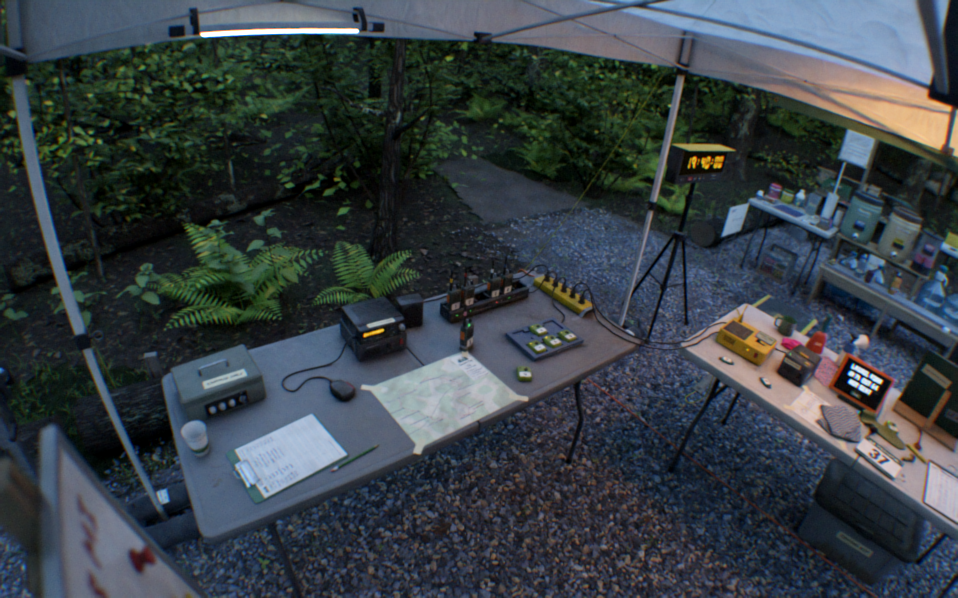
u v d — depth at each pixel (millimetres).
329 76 3957
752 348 2012
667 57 2480
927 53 1355
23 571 1346
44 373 2349
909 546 1597
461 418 1588
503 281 2217
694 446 2569
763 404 1819
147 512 1718
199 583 1572
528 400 1708
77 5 904
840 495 1879
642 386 3009
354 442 1441
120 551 412
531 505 2155
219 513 1139
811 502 2212
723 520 2126
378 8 1449
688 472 2390
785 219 4287
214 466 1269
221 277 2939
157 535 1628
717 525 2087
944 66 468
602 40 2138
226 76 3810
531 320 2159
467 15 1663
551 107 9260
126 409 1966
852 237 3987
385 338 1802
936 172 10346
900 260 3677
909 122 1704
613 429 2644
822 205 5979
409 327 2006
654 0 1093
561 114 5645
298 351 1788
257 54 7443
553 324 2126
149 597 420
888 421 1684
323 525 1921
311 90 8431
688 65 2530
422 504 2104
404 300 1963
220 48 4100
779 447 2581
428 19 1579
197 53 4152
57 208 3873
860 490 1901
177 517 1729
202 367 1435
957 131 1532
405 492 2148
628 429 2654
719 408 2858
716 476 2378
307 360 1750
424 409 1605
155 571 483
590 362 1932
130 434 1973
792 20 1788
